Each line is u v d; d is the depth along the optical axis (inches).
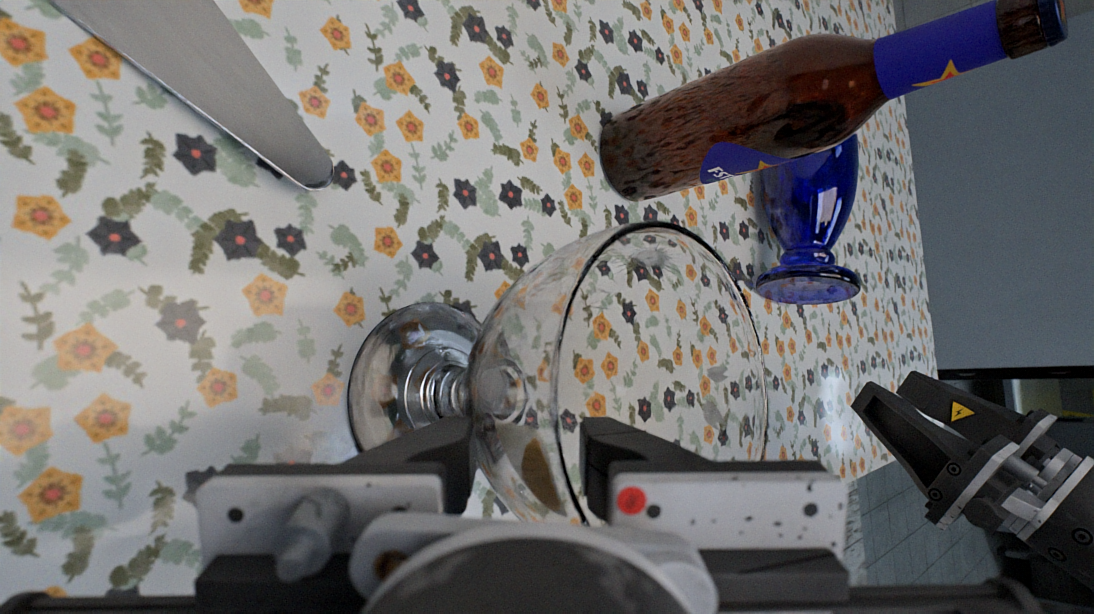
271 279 9.87
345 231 10.80
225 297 9.38
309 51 10.70
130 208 8.67
